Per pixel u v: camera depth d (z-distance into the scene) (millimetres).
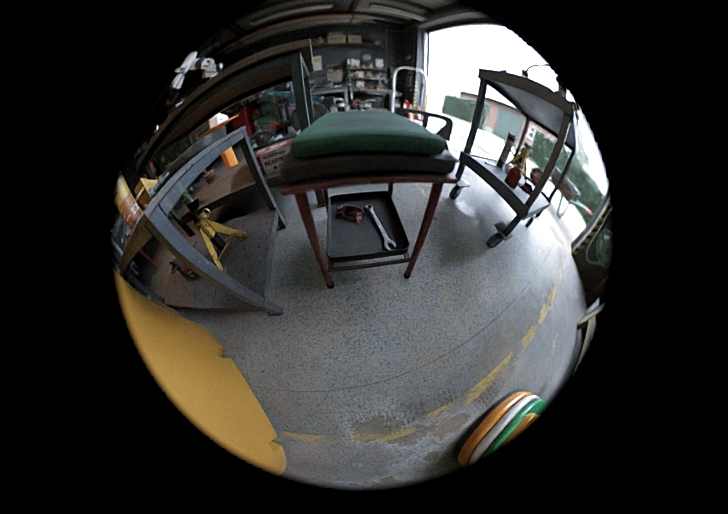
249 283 382
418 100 2681
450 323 412
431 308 455
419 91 2462
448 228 683
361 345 391
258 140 1546
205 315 373
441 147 162
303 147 155
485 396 184
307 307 468
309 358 356
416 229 681
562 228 692
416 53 1542
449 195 816
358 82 2638
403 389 286
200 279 363
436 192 250
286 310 455
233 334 360
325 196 584
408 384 296
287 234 674
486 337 347
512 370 208
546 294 358
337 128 166
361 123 186
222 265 415
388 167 195
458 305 449
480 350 322
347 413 234
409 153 185
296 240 651
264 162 553
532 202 304
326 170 187
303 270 558
